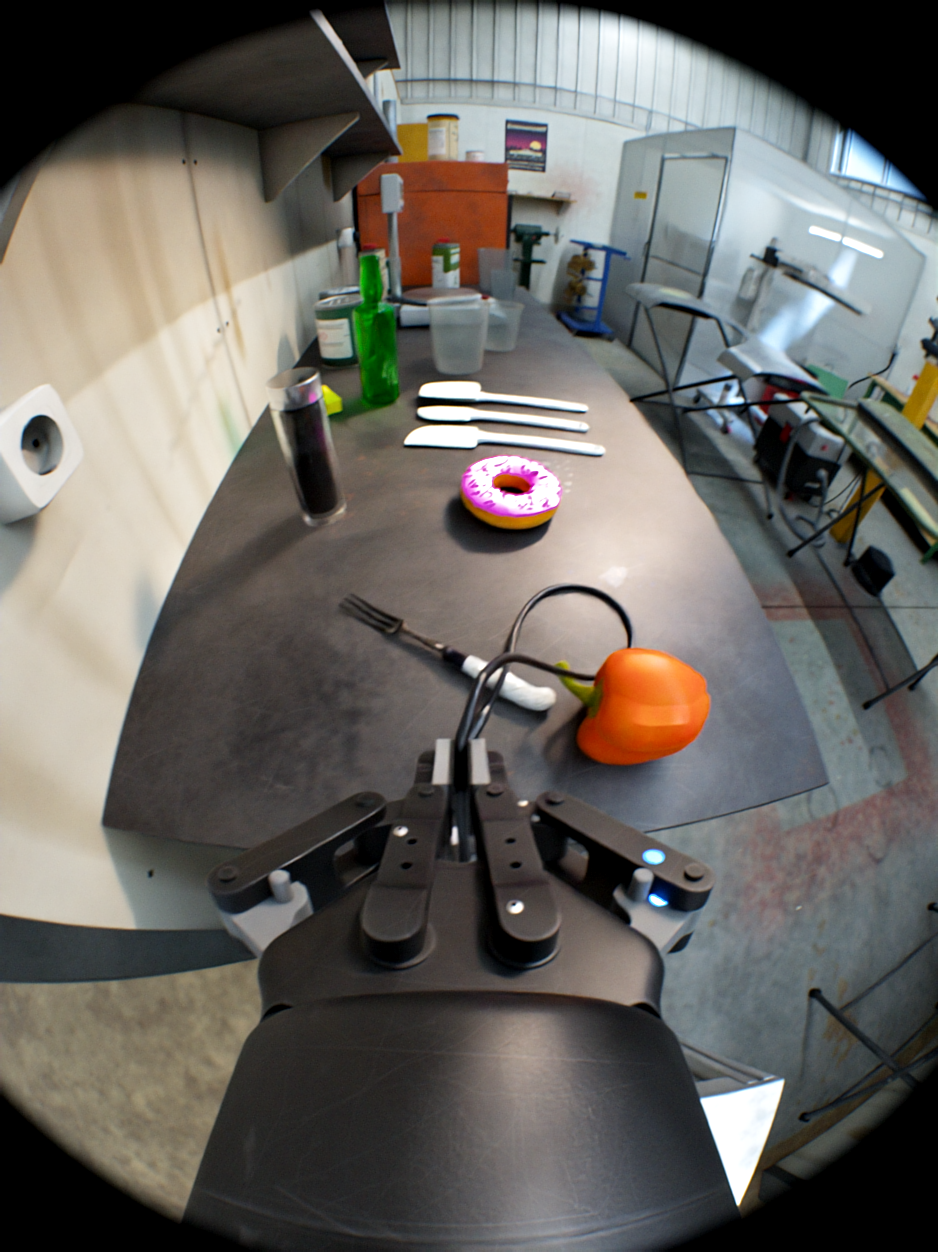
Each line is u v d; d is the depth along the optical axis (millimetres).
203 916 359
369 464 484
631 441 534
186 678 320
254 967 839
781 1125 434
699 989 793
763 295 1775
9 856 143
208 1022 722
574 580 382
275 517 431
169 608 362
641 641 345
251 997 788
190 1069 619
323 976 61
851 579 1672
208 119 185
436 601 366
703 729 299
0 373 126
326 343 635
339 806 118
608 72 1277
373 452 500
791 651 1410
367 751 291
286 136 316
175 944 292
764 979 772
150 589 345
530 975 63
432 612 359
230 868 85
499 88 1609
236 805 264
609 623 355
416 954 67
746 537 1782
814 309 1853
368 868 117
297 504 443
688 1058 302
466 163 853
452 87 1598
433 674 327
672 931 75
